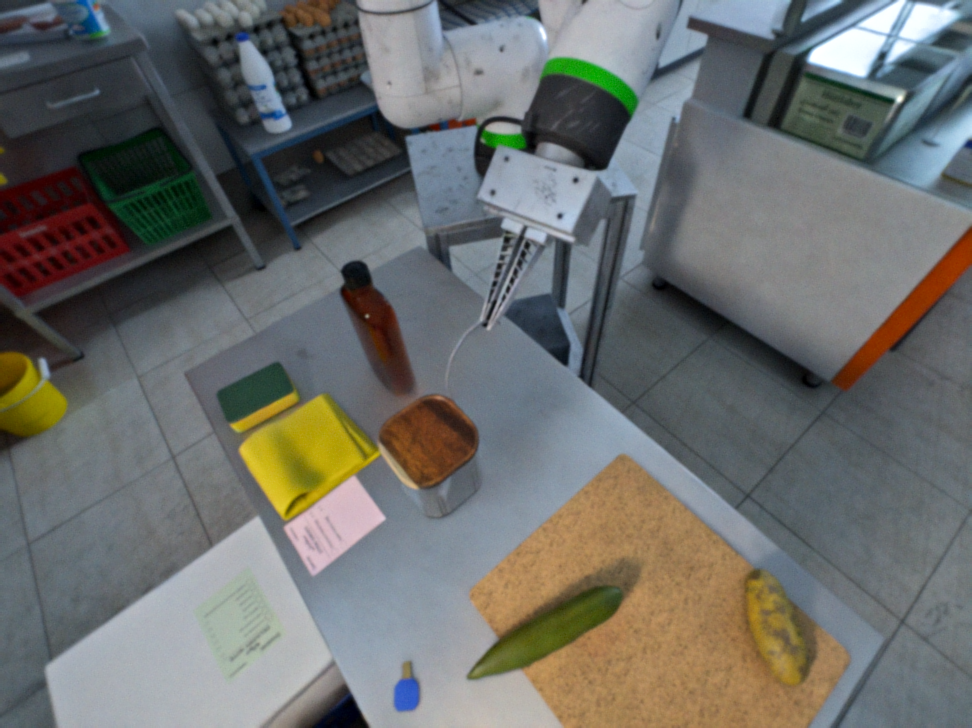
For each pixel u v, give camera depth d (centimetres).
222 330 180.4
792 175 118.6
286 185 210.9
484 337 75.9
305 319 80.2
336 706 90.1
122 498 141.1
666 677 47.4
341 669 49.6
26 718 109.5
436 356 74.0
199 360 172.0
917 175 109.4
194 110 189.9
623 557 54.4
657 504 57.9
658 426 147.0
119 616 79.4
